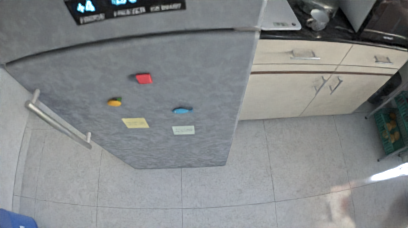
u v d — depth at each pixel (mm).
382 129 1355
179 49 381
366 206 1204
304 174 1335
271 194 1288
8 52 313
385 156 1255
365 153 1376
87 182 1330
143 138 797
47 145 1449
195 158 1102
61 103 521
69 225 1192
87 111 574
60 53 357
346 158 1368
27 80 407
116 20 305
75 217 1219
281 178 1331
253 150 1420
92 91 483
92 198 1283
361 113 1524
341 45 771
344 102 1250
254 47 387
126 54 380
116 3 274
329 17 758
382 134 1311
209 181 1337
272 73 955
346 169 1333
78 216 1224
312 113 1382
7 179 1152
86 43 359
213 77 468
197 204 1274
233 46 381
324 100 1215
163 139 816
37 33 294
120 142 830
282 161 1380
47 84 434
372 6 592
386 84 1315
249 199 1280
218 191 1308
